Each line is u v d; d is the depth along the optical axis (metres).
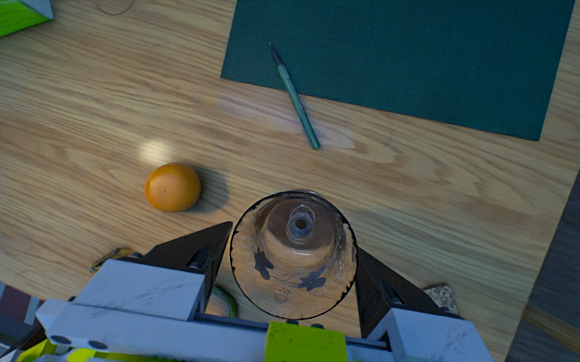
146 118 0.325
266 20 0.306
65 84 0.335
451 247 0.290
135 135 0.326
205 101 0.317
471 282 0.289
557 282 0.957
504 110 0.282
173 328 0.088
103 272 0.100
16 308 1.165
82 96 0.333
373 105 0.295
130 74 0.326
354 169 0.300
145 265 0.107
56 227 0.338
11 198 0.344
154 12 0.323
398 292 0.132
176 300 0.097
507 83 0.281
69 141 0.335
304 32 0.302
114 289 0.096
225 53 0.312
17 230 0.343
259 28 0.307
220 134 0.315
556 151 0.279
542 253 0.281
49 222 0.339
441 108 0.288
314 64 0.301
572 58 0.277
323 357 0.082
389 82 0.293
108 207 0.330
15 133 0.343
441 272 0.292
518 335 0.971
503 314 0.286
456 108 0.286
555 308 0.958
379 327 0.123
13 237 0.344
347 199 0.301
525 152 0.282
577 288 0.951
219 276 0.317
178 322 0.090
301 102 0.306
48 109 0.338
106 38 0.329
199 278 0.107
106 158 0.330
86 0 0.331
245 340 0.090
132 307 0.092
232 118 0.314
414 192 0.294
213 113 0.316
